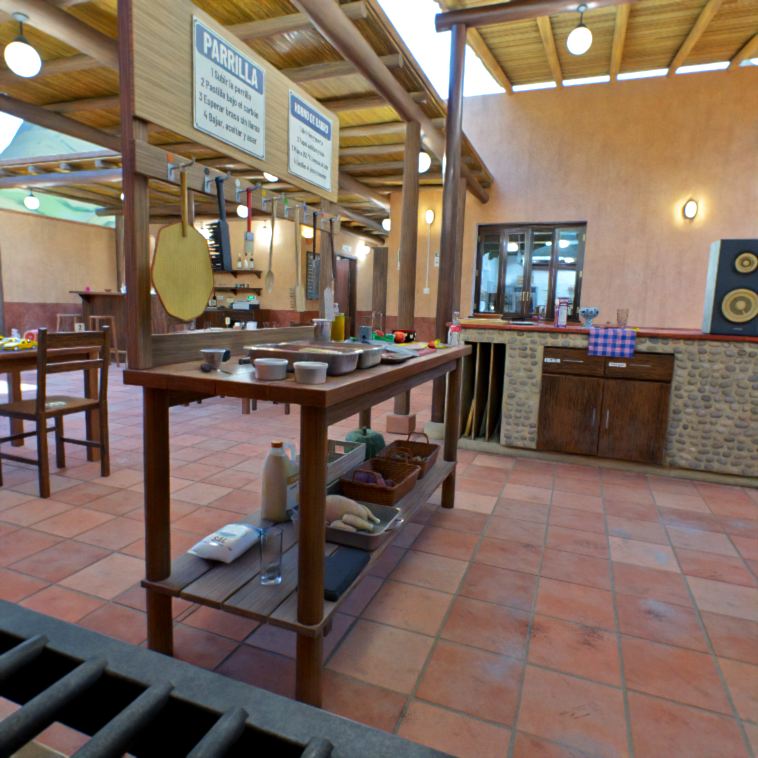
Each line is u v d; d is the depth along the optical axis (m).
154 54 1.350
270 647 1.630
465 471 3.458
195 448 3.758
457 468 3.509
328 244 2.374
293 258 9.375
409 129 4.096
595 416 3.568
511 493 3.067
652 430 3.450
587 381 3.562
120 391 5.881
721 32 4.955
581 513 2.802
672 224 6.412
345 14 2.907
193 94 1.486
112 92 4.351
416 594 1.959
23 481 2.984
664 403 3.406
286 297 9.516
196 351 1.641
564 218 6.848
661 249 6.485
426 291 7.586
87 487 2.925
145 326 1.414
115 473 3.173
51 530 2.380
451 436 2.752
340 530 1.737
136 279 1.375
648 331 3.529
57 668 0.182
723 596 2.021
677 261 6.436
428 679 1.516
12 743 0.147
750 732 1.363
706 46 5.385
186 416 4.759
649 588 2.061
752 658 1.660
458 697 1.450
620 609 1.907
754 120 6.002
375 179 6.804
